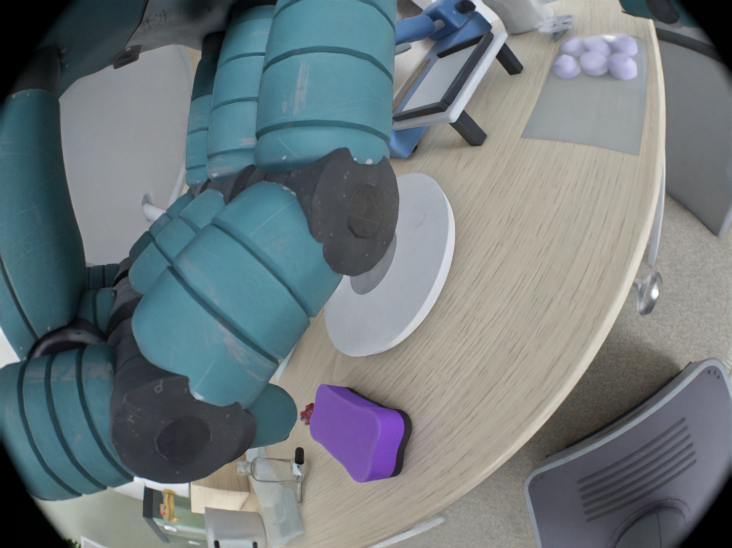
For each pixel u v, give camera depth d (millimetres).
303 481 223
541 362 102
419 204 206
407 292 180
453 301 164
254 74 51
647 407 237
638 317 456
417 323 173
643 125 69
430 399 148
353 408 161
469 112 218
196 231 56
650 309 96
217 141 57
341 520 153
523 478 544
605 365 504
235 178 59
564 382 88
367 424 144
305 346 340
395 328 177
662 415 190
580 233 103
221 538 194
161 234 53
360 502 149
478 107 208
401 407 164
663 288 398
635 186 77
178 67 121
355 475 131
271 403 92
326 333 300
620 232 83
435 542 610
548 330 105
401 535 540
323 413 189
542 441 566
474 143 191
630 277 77
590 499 223
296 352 362
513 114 166
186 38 54
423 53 444
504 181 159
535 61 153
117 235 126
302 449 226
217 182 66
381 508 132
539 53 149
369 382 203
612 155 90
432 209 189
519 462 588
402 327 171
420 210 201
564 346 95
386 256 220
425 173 247
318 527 169
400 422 146
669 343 338
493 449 100
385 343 180
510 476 583
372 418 142
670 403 185
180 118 166
